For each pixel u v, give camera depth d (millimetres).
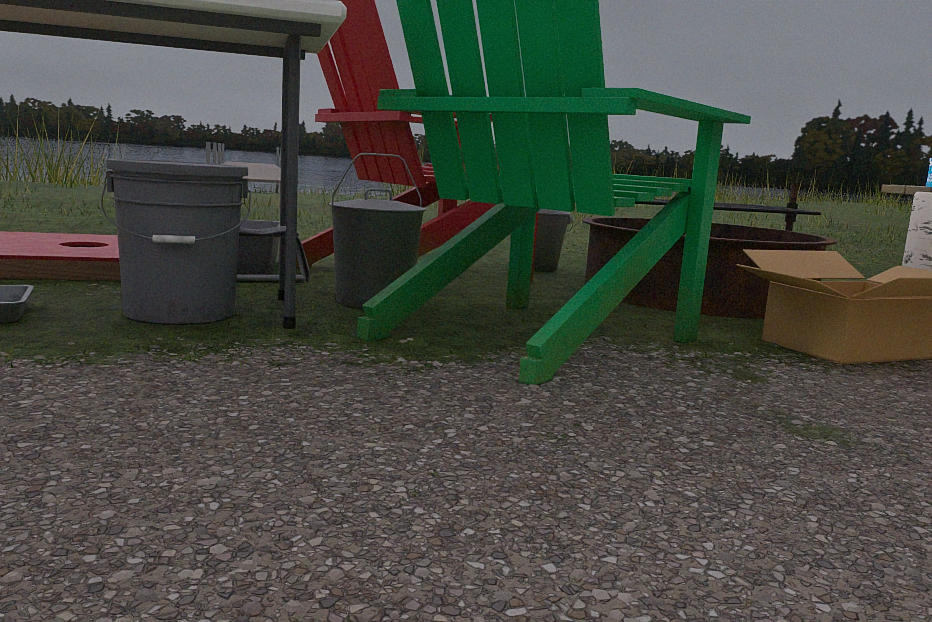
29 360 1473
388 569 813
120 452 1070
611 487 1061
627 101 1458
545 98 1566
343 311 2118
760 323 2344
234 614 718
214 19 1635
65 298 2051
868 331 1890
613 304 1729
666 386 1582
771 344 2054
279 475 1029
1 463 1010
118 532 853
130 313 1851
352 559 829
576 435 1258
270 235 1947
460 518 940
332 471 1053
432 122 1850
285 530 882
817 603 802
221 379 1433
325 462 1082
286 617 718
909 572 876
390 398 1386
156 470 1020
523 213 2208
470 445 1183
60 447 1074
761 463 1187
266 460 1076
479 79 1716
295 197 1814
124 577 765
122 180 1777
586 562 855
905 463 1228
